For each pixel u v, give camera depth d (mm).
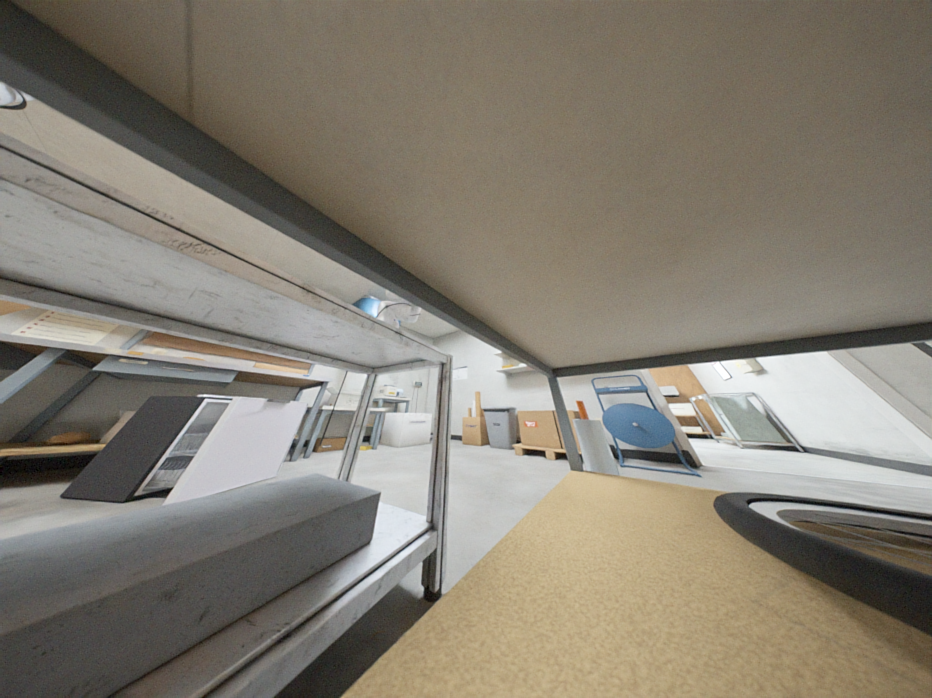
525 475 1233
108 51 124
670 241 252
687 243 255
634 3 108
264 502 368
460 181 191
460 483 1071
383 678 142
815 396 1863
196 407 997
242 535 268
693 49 121
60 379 1328
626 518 374
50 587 185
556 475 1241
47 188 167
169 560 221
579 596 210
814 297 363
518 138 161
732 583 229
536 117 149
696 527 346
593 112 147
